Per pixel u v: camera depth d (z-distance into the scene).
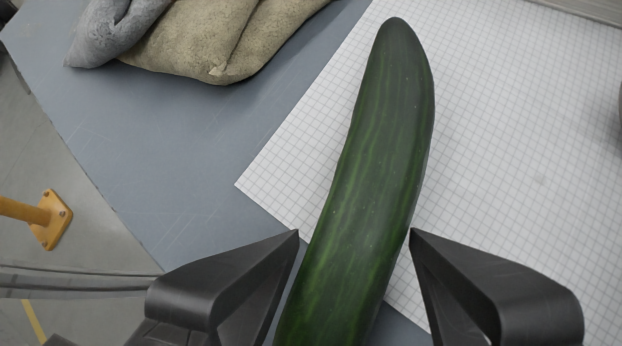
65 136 0.248
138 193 0.197
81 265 1.165
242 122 0.192
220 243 0.165
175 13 0.204
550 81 0.127
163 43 0.202
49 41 0.332
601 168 0.100
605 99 0.109
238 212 0.169
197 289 0.073
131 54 0.236
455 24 0.164
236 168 0.180
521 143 0.124
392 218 0.108
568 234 0.098
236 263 0.092
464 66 0.152
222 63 0.180
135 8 0.194
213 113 0.202
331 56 0.188
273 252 0.105
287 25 0.190
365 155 0.120
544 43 0.136
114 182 0.208
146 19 0.196
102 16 0.187
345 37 0.190
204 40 0.181
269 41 0.190
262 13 0.193
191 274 0.083
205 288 0.074
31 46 0.348
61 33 0.327
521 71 0.137
